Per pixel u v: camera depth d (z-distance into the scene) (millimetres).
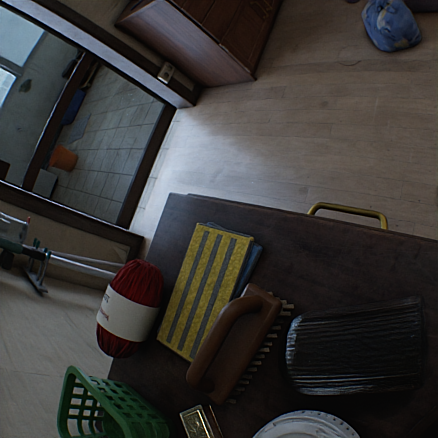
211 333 309
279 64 1671
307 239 363
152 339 469
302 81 1529
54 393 563
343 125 1308
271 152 1520
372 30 1196
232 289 390
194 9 1339
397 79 1183
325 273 337
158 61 1791
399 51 1202
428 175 1009
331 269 334
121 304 421
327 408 281
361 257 316
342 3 1505
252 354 324
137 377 464
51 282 1467
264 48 1796
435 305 249
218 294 401
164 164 2035
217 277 410
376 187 1139
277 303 324
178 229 505
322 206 460
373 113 1226
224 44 1511
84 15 1397
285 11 1793
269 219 405
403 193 1060
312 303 335
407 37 1102
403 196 1058
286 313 343
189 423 356
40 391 542
